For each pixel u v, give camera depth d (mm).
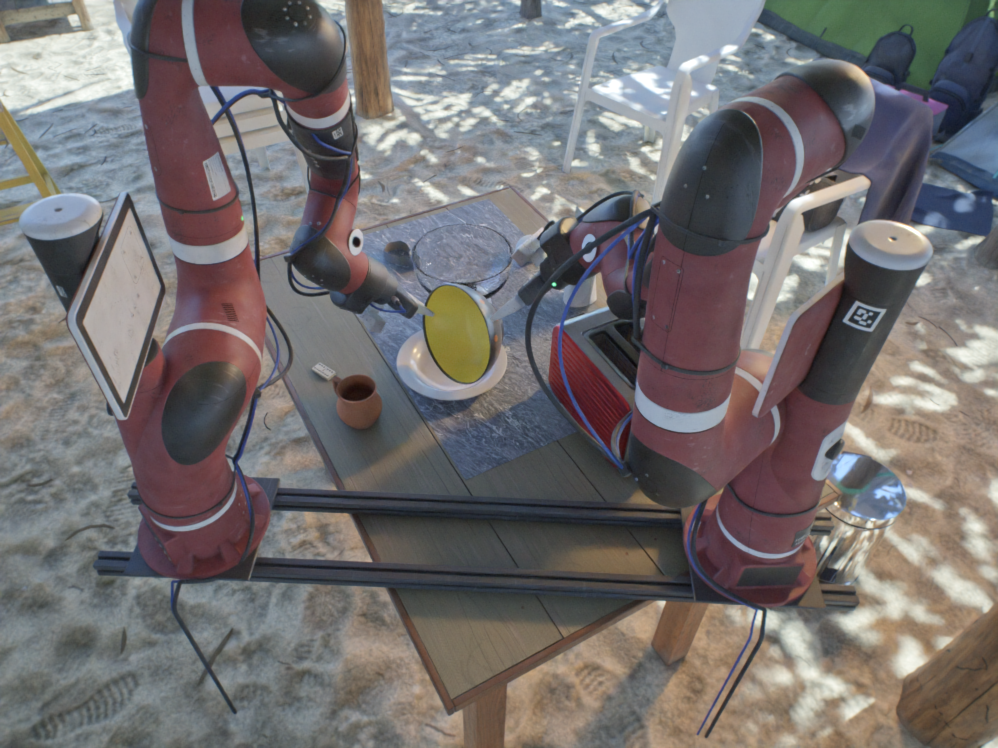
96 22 4846
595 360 1318
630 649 1924
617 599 1205
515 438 1440
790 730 1789
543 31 4808
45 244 807
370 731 1779
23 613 1986
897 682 1848
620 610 1191
